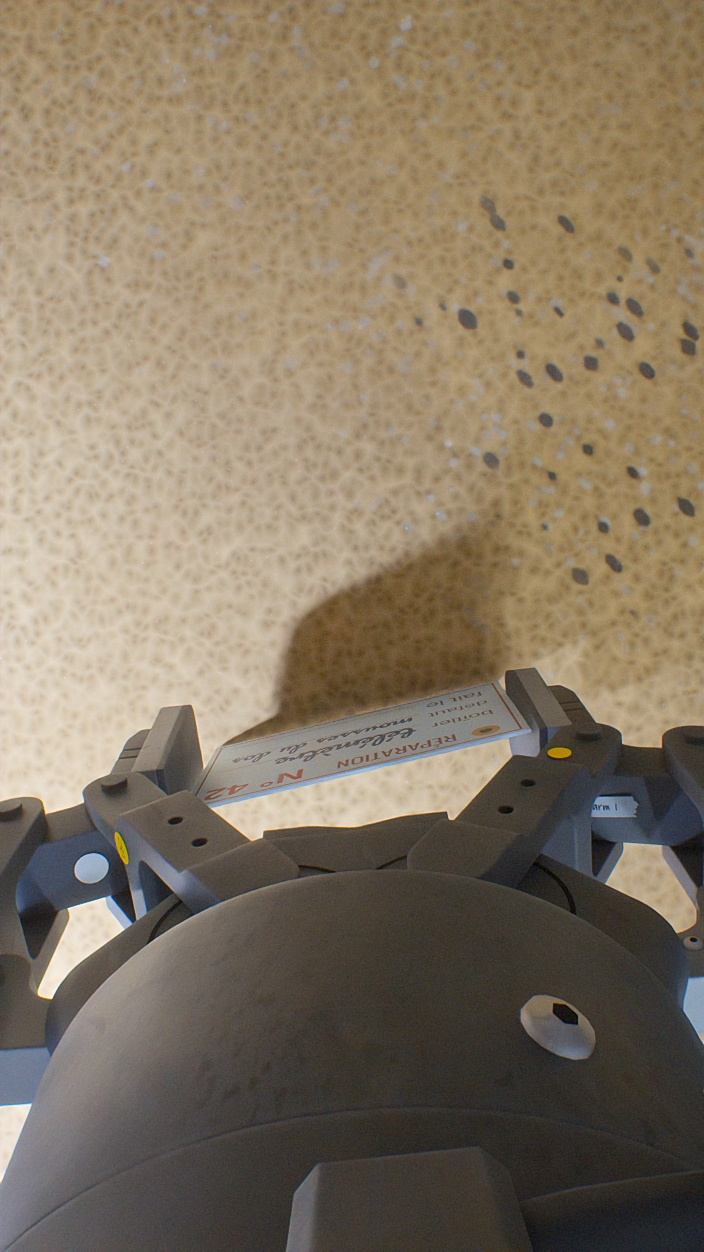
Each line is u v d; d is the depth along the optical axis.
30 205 0.228
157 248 0.228
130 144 0.227
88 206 0.228
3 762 0.233
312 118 0.225
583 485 0.225
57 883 0.161
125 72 0.227
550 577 0.226
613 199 0.223
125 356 0.229
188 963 0.079
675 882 0.227
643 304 0.223
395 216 0.225
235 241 0.227
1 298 0.229
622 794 0.162
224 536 0.229
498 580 0.227
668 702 0.226
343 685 0.229
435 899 0.082
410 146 0.224
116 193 0.227
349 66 0.224
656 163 0.222
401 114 0.224
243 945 0.078
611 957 0.084
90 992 0.113
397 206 0.225
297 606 0.229
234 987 0.073
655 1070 0.069
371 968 0.072
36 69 0.227
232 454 0.228
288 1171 0.055
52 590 0.231
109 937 0.233
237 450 0.228
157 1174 0.058
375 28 0.224
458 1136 0.056
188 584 0.230
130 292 0.228
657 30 0.221
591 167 0.223
